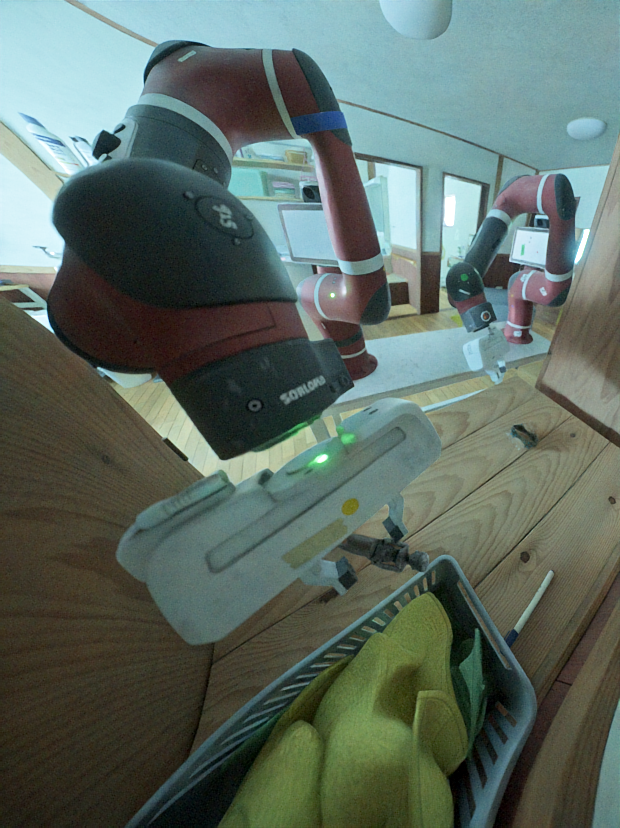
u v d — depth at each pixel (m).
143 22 1.040
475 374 0.933
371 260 0.469
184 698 0.193
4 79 1.021
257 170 1.524
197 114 0.212
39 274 1.276
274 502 0.127
